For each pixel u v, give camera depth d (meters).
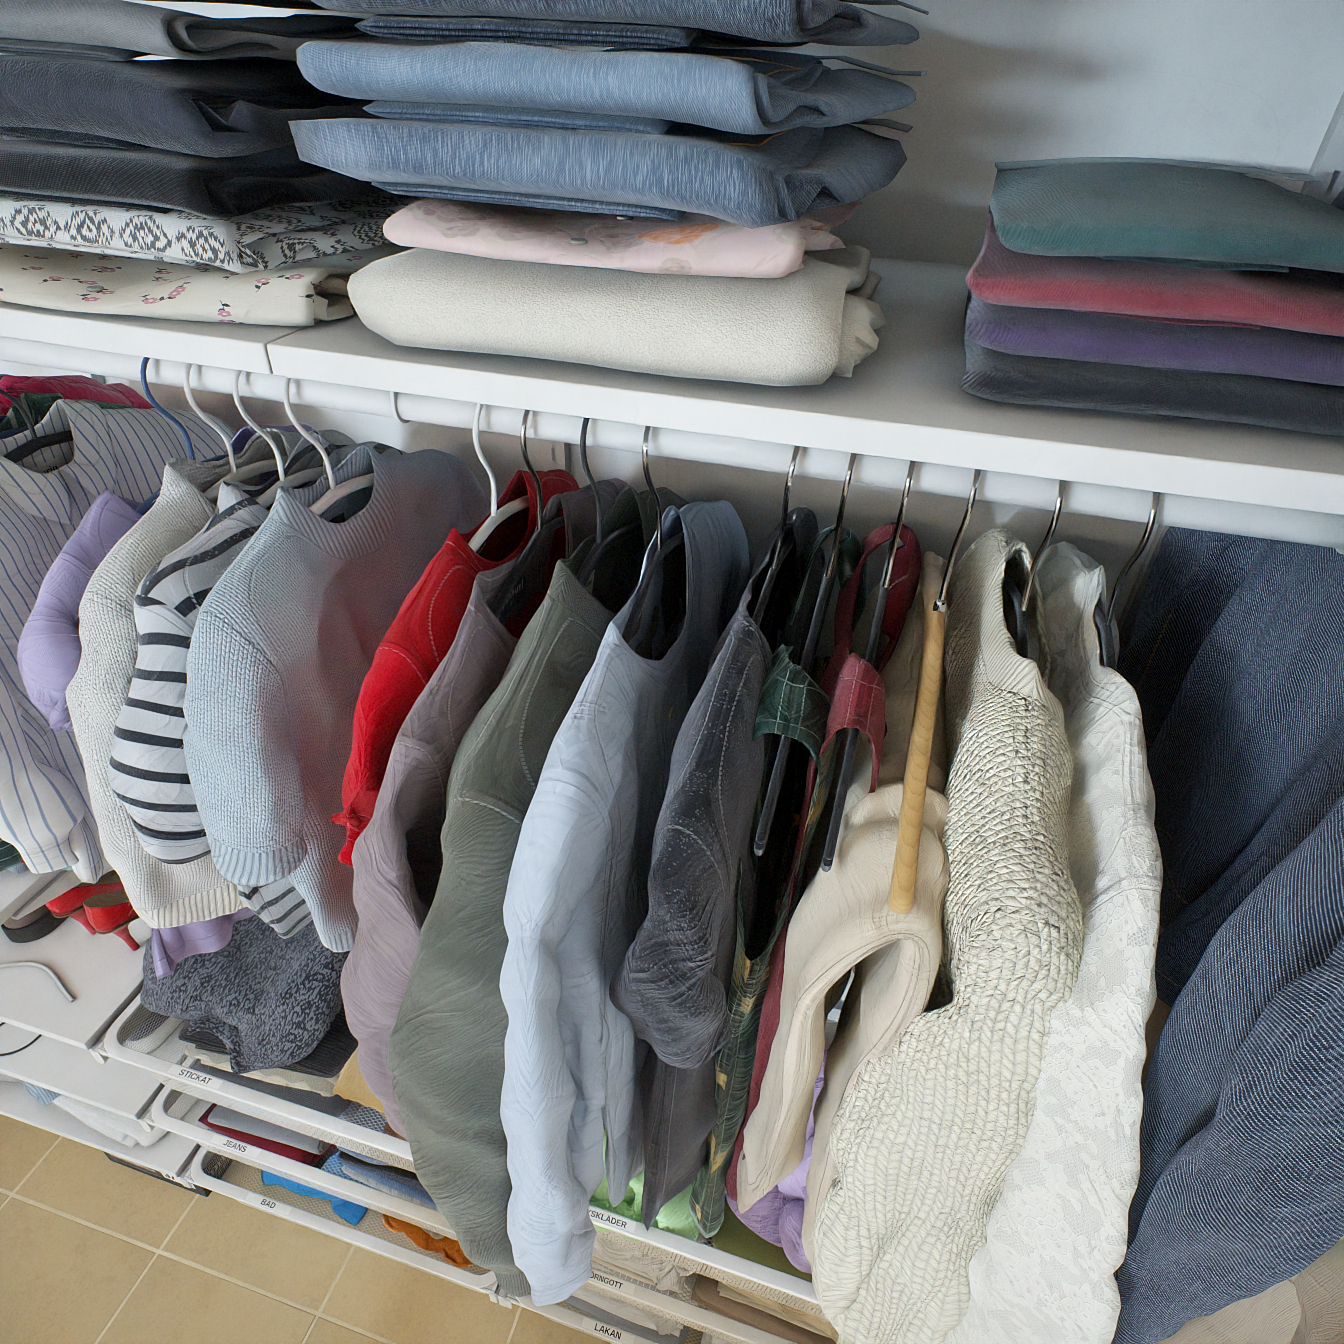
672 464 0.910
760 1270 1.050
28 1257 1.562
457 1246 1.522
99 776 0.649
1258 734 0.572
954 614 0.699
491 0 0.379
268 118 0.471
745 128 0.375
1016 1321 0.520
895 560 0.688
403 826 0.548
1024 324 0.412
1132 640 0.810
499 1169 0.648
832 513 0.890
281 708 0.641
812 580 0.768
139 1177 1.669
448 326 0.456
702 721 0.526
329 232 0.529
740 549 0.815
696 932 0.506
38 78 0.464
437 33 0.406
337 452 0.755
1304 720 0.539
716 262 0.416
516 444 0.951
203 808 0.635
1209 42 0.609
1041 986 0.442
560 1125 0.530
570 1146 0.665
